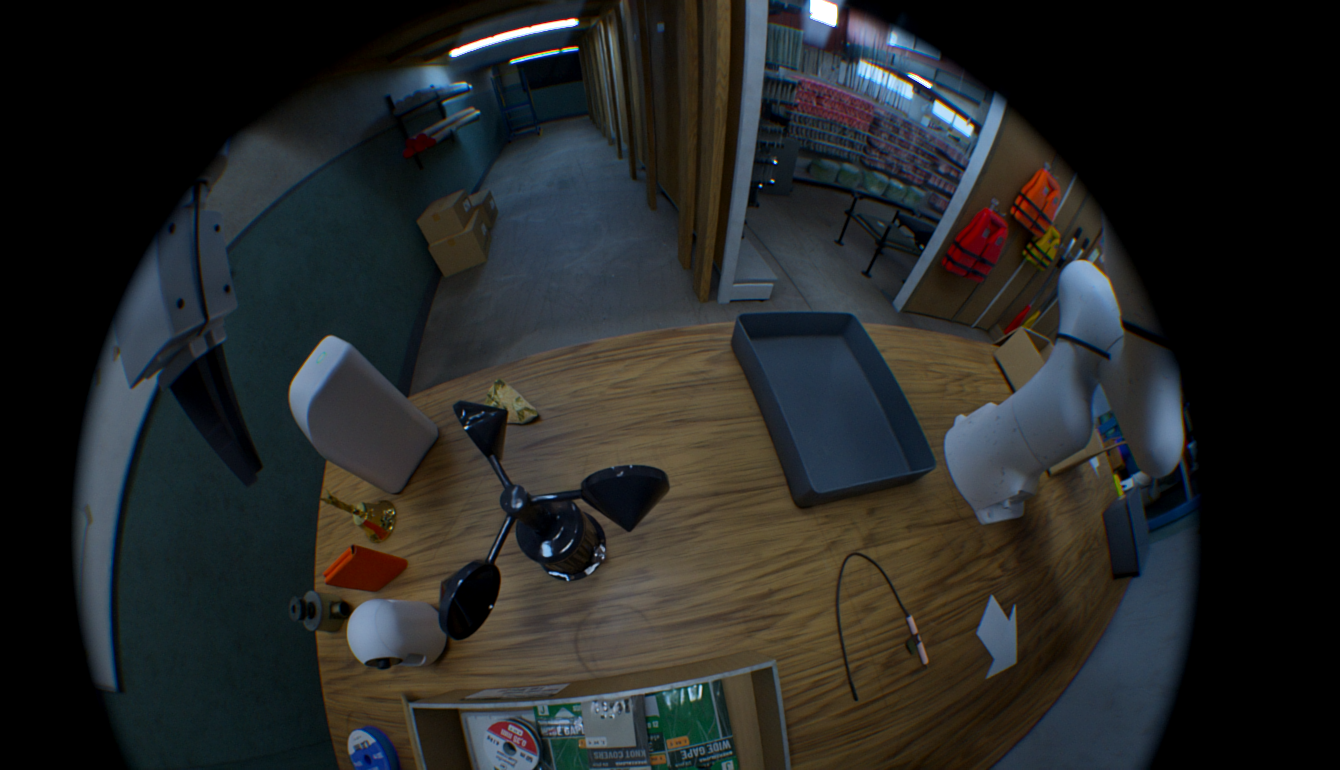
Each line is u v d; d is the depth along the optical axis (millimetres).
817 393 395
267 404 612
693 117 692
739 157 714
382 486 366
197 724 212
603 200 1932
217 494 434
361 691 337
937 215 1881
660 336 433
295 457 762
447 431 419
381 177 845
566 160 2385
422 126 949
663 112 1045
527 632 348
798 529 357
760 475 374
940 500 351
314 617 317
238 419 105
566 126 3218
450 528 383
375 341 1190
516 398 400
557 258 1710
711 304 1513
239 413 105
